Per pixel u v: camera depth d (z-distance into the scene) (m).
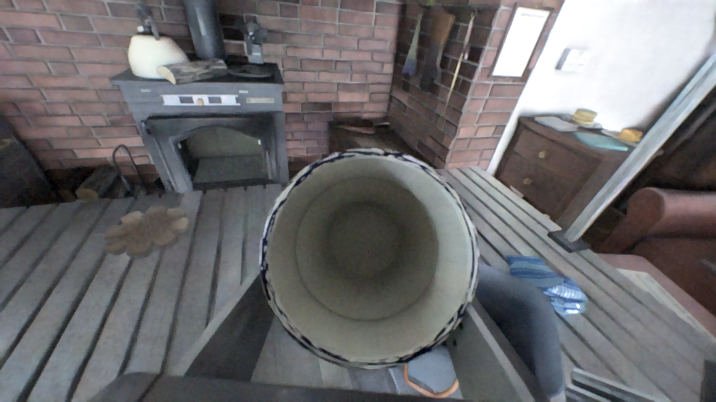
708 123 1.611
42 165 1.535
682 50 1.410
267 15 1.429
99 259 0.439
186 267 0.448
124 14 1.258
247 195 0.615
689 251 1.129
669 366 0.383
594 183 1.125
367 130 1.821
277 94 1.101
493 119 1.303
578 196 1.145
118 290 0.405
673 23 1.276
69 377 0.305
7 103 1.324
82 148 1.546
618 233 1.307
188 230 0.508
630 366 0.378
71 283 0.398
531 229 0.614
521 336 0.290
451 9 1.203
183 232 0.498
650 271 1.069
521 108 1.314
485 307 0.331
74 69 1.323
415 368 0.317
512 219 0.637
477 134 1.331
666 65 1.444
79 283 0.400
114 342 0.339
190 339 0.351
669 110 0.406
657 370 0.377
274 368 0.333
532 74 1.207
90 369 0.314
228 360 0.068
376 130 1.891
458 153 1.374
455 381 0.227
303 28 1.511
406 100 1.713
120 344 0.338
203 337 0.069
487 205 0.676
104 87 1.404
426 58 1.360
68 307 0.369
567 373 0.362
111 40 1.299
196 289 0.410
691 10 1.261
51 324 0.349
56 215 0.507
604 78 1.362
